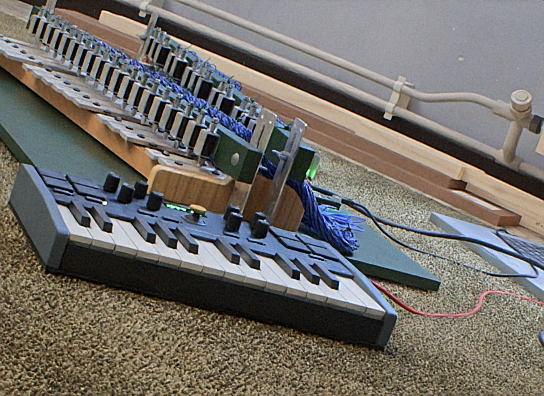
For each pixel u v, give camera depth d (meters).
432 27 2.504
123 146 1.554
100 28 2.618
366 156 2.368
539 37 2.410
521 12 2.420
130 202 1.277
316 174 2.024
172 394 0.987
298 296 1.225
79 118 1.650
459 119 2.503
